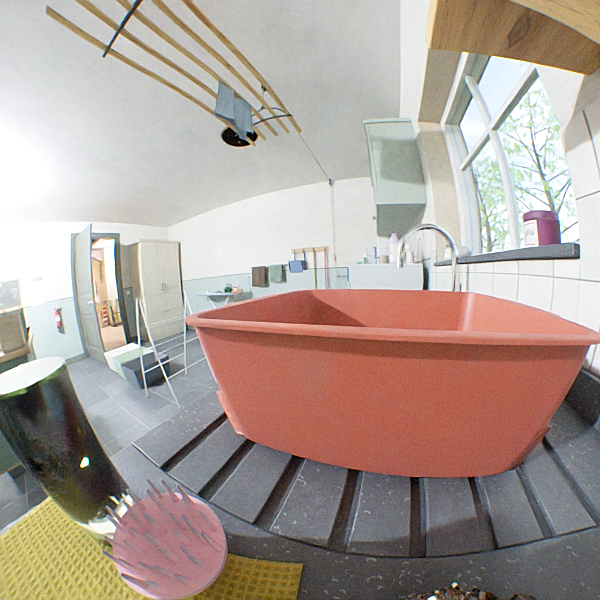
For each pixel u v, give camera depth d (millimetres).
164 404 1627
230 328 141
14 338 472
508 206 462
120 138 974
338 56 626
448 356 97
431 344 99
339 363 125
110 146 1001
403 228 1848
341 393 133
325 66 731
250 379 162
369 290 386
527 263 275
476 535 62
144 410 1489
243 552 83
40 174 666
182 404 1660
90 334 2454
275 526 109
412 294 354
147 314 3508
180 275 4380
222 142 1605
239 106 728
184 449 188
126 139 1031
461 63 263
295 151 1962
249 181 2671
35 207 1023
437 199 939
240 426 202
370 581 56
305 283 3347
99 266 5345
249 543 91
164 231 4209
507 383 85
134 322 3668
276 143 1770
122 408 1450
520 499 67
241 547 87
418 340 95
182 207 3225
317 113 1296
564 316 170
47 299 1792
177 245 4093
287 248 3324
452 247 587
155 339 3707
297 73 805
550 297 208
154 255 3562
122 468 133
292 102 1140
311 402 146
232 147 1735
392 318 373
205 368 2468
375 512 114
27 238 1228
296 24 370
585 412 89
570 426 96
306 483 152
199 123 1216
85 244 2064
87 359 2525
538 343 66
